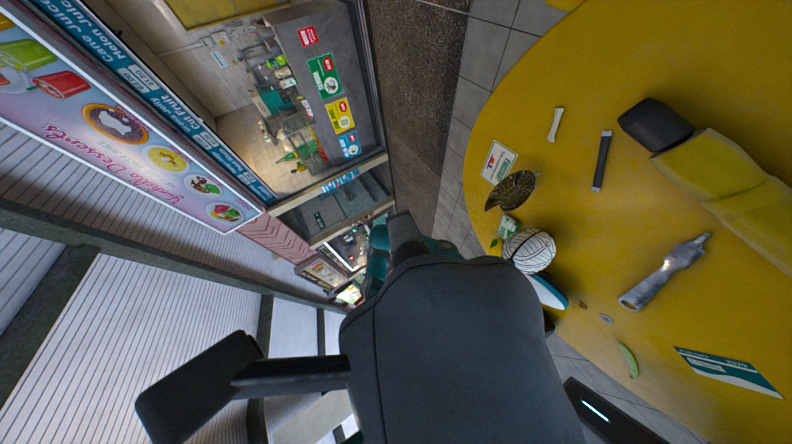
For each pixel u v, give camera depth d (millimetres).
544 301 527
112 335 1808
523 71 365
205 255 2882
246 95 4639
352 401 64
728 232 254
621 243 366
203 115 4100
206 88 4209
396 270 74
